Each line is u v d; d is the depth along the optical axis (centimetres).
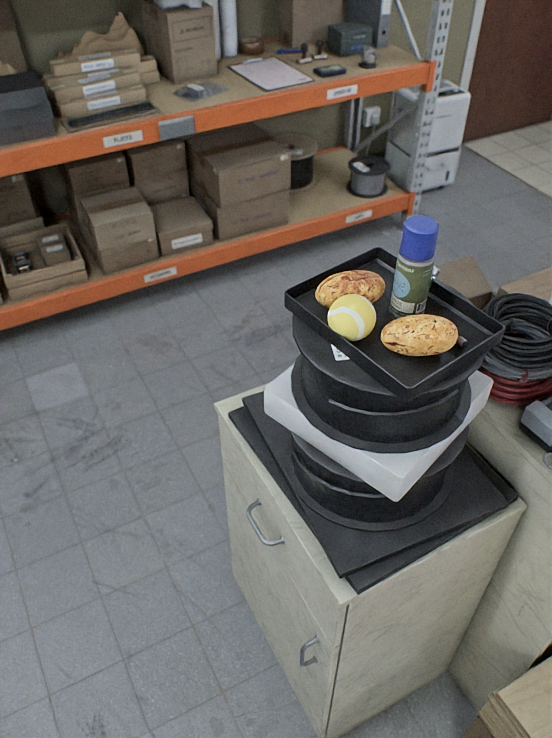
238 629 177.3
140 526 200.8
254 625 178.1
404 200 308.6
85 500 207.7
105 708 162.6
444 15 254.5
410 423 92.4
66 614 180.4
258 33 288.7
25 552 194.3
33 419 232.6
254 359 255.0
